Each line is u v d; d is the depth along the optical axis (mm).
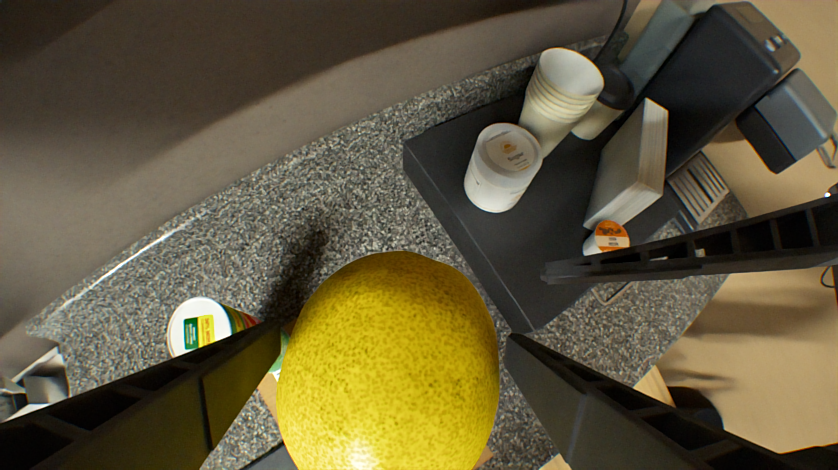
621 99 382
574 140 479
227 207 434
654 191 311
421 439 78
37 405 368
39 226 259
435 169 445
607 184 395
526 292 396
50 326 356
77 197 275
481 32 438
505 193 379
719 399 810
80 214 294
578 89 378
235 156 395
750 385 680
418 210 506
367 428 76
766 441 652
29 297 312
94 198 294
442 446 79
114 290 407
